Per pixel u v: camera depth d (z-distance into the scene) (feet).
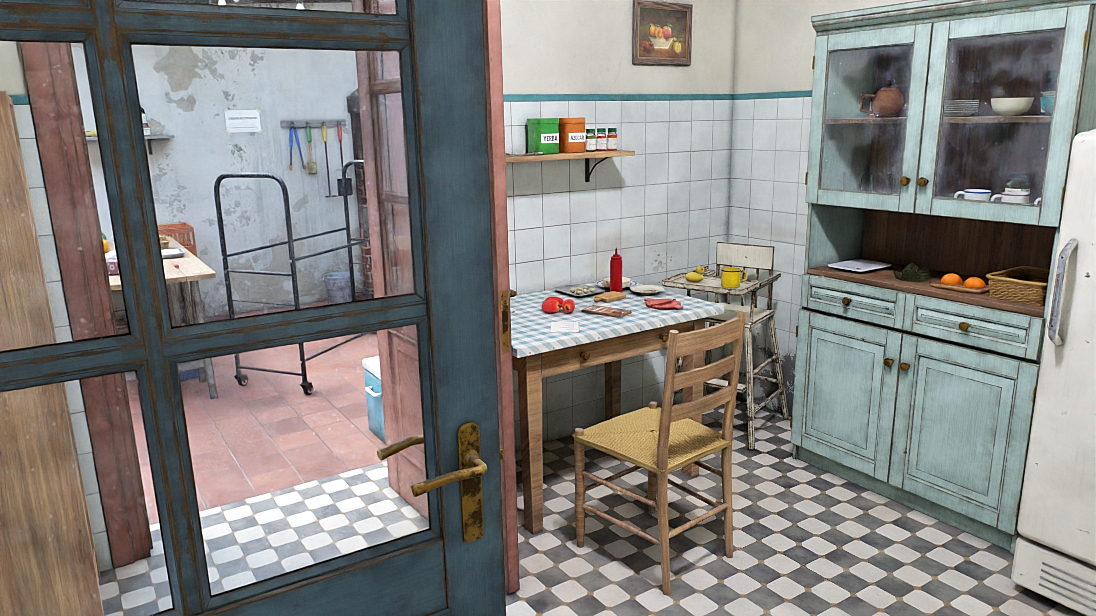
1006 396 8.538
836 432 10.538
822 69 9.860
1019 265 9.425
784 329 12.738
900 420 9.677
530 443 9.123
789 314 12.602
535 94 10.788
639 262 12.458
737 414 13.068
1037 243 9.215
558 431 12.200
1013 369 8.414
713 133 12.814
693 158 12.673
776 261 12.664
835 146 10.432
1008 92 9.233
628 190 12.042
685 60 12.151
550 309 10.027
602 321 9.641
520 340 8.889
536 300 10.819
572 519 9.768
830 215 10.661
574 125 10.717
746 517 9.731
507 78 10.518
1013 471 8.581
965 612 7.809
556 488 10.592
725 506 8.682
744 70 12.658
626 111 11.722
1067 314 7.217
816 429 10.820
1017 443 8.498
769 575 8.501
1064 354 7.291
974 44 9.479
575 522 9.066
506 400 7.707
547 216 11.290
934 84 8.673
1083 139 6.896
